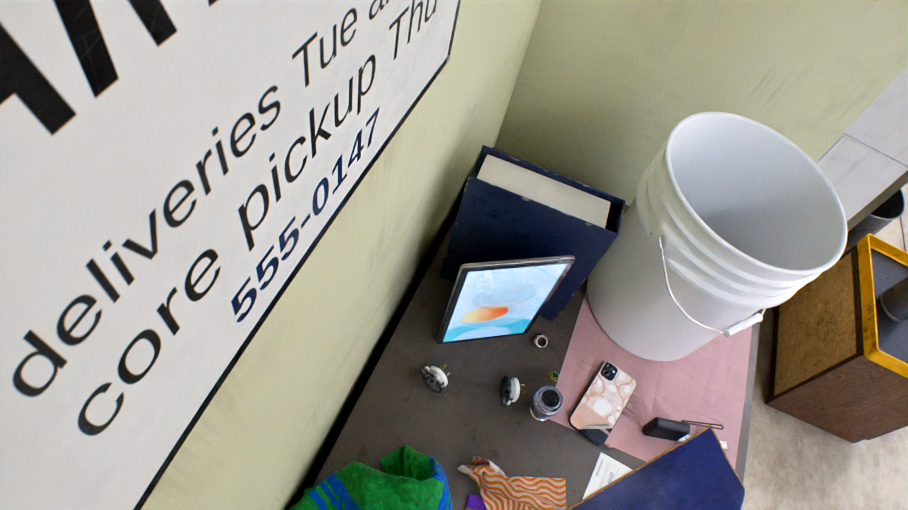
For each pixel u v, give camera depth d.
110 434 0.211
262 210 0.269
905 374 1.387
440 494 0.751
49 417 0.169
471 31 0.603
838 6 0.865
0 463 0.151
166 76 0.161
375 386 0.871
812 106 1.027
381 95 0.367
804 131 1.076
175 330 0.233
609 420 0.894
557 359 0.951
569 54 1.173
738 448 0.911
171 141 0.177
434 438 0.841
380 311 0.835
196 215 0.212
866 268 1.556
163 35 0.152
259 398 0.435
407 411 0.858
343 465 0.796
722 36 1.002
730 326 0.848
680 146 0.859
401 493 0.728
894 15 0.831
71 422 0.182
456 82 0.647
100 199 0.155
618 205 0.799
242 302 0.292
